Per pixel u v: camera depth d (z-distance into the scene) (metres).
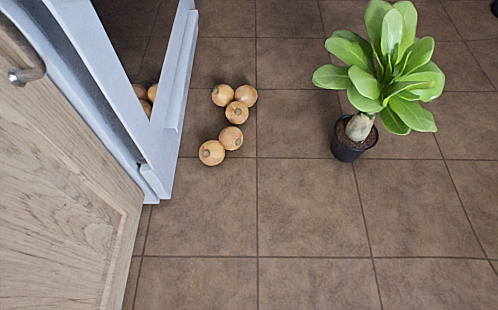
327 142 0.922
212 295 0.685
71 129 0.406
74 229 0.416
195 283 0.699
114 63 0.419
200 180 0.845
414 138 0.935
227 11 1.301
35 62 0.286
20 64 0.316
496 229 0.779
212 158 0.819
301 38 1.202
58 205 0.380
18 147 0.318
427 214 0.798
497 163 0.889
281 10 1.309
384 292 0.692
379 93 0.550
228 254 0.735
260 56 1.140
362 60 0.620
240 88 0.948
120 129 0.496
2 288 0.307
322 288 0.695
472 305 0.683
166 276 0.707
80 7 0.331
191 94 1.028
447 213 0.800
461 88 1.060
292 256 0.734
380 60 0.622
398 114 0.522
